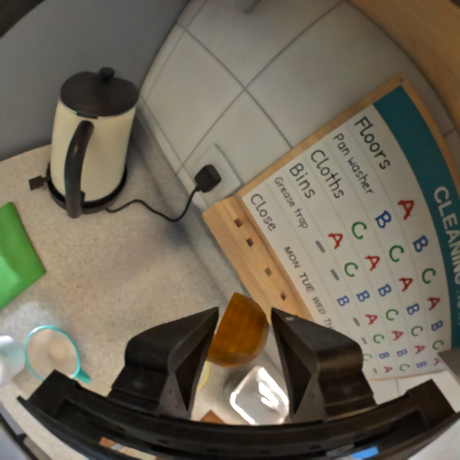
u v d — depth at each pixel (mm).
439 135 118
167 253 411
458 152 114
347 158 198
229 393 329
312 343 68
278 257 317
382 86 137
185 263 428
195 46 256
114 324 294
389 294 216
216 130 310
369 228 211
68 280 270
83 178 261
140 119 405
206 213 312
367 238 216
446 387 165
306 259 285
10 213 215
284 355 96
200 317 106
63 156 218
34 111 223
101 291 302
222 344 107
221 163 318
